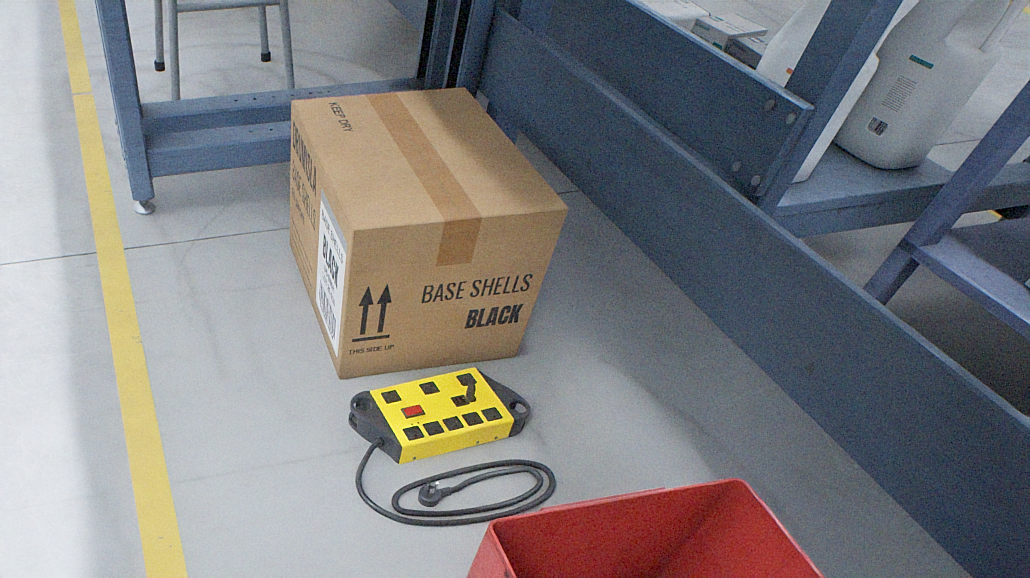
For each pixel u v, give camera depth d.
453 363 1.071
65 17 1.996
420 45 1.394
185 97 1.671
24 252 1.258
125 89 1.146
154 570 0.839
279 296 1.182
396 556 0.855
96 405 1.015
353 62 1.813
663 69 1.185
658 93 1.206
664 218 0.914
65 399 1.022
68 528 0.877
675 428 0.996
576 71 1.030
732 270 0.826
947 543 0.653
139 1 2.088
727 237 0.824
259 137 1.272
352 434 0.983
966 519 0.633
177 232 1.303
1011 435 0.587
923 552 0.866
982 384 0.610
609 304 1.176
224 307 1.162
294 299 1.177
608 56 1.305
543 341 1.114
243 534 0.874
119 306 1.160
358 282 0.914
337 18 2.013
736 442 0.980
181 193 1.392
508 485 0.927
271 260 1.249
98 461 0.948
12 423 0.991
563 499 0.913
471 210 0.880
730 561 0.705
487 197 0.900
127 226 1.315
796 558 0.626
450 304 0.975
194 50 1.854
